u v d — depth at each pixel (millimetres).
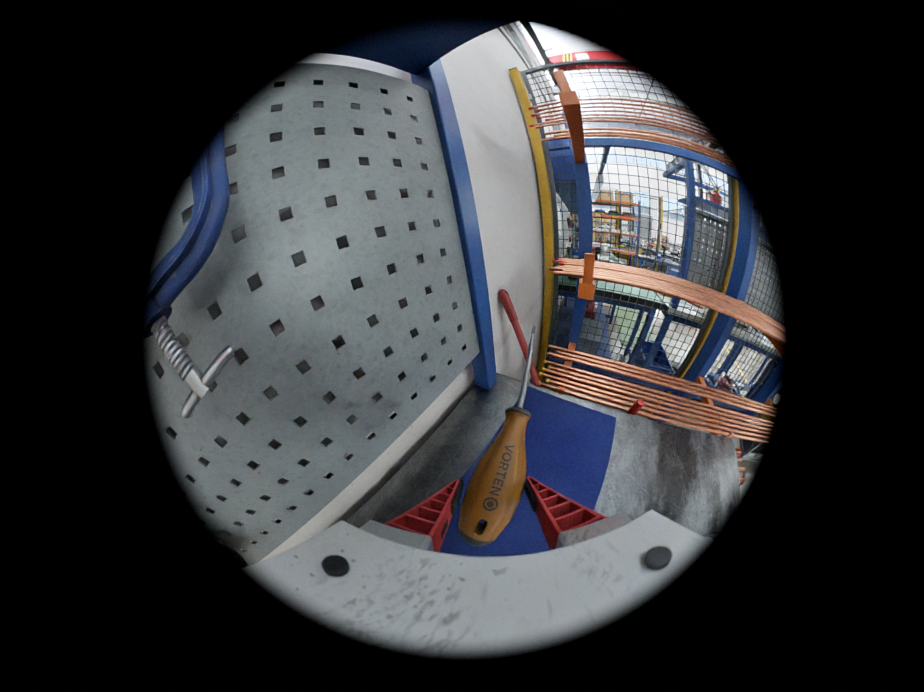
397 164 145
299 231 71
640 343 725
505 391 370
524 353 502
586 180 367
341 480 126
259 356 66
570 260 502
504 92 213
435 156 133
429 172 138
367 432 155
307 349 98
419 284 177
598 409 267
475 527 54
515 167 389
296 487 79
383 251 133
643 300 601
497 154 299
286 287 76
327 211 82
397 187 119
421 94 70
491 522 54
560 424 268
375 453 166
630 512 91
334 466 120
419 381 209
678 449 115
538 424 281
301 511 74
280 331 106
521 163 420
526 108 309
